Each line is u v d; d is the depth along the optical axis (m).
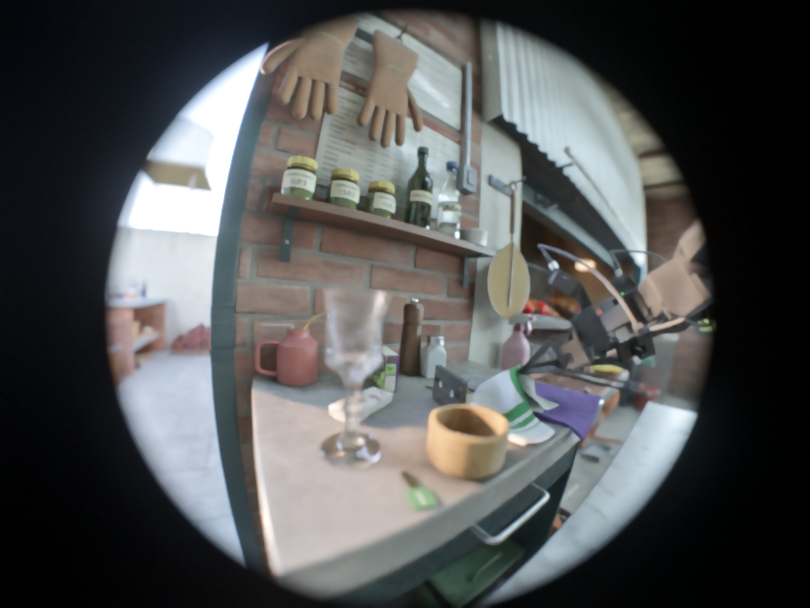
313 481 0.198
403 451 0.265
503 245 0.861
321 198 0.499
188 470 1.053
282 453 0.231
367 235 0.570
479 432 0.279
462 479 0.219
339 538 0.141
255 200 0.424
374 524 0.159
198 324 3.181
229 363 0.423
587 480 1.279
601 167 1.351
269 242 0.451
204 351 3.191
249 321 0.444
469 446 0.209
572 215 1.545
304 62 0.374
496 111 0.706
